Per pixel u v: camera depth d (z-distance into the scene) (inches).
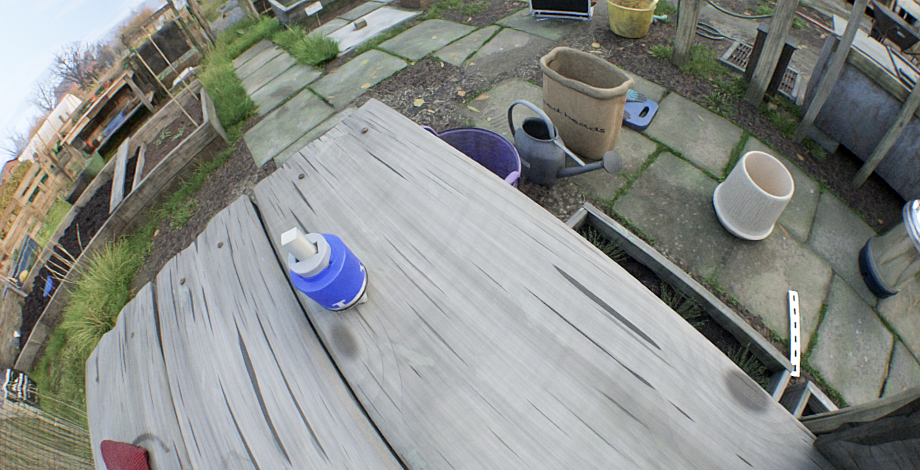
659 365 6.32
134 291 57.80
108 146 133.57
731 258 37.34
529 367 6.95
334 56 95.29
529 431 6.21
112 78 111.77
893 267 21.92
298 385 7.62
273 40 131.31
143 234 68.50
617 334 6.92
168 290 10.48
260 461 6.54
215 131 73.37
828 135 40.36
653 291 27.52
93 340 49.84
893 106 23.19
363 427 6.83
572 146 51.64
